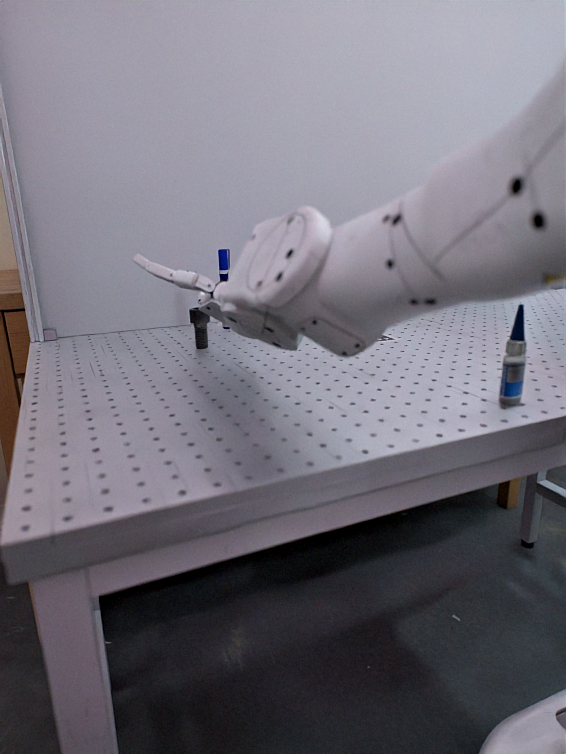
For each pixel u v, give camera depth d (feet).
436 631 3.914
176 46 2.701
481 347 2.430
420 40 3.231
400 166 3.407
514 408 1.657
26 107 2.514
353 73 3.115
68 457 1.381
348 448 1.395
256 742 3.122
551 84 0.707
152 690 3.480
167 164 2.832
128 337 2.818
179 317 3.083
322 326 1.234
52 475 1.284
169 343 2.656
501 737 1.843
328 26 2.984
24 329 3.255
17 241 2.588
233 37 2.798
